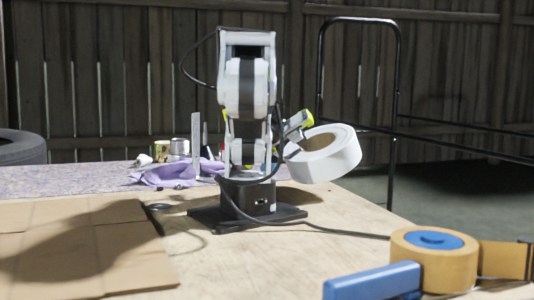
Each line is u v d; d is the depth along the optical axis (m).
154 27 4.388
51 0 4.044
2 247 0.748
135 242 0.778
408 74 5.314
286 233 0.853
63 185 1.125
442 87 5.484
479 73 5.618
